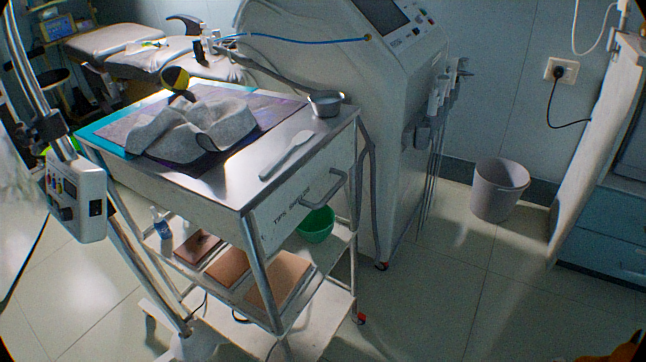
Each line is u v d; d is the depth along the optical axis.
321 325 0.873
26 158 1.961
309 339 0.842
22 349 0.961
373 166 0.835
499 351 0.917
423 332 1.000
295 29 0.767
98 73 1.654
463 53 1.271
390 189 0.904
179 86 0.691
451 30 1.246
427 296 1.107
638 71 0.680
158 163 0.465
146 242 0.781
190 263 0.705
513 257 1.207
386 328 1.023
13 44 0.377
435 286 1.138
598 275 1.066
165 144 0.489
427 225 1.391
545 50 1.093
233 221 0.438
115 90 1.707
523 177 1.313
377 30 0.707
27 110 2.463
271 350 0.808
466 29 1.212
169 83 0.679
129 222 0.741
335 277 1.205
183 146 0.485
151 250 0.748
